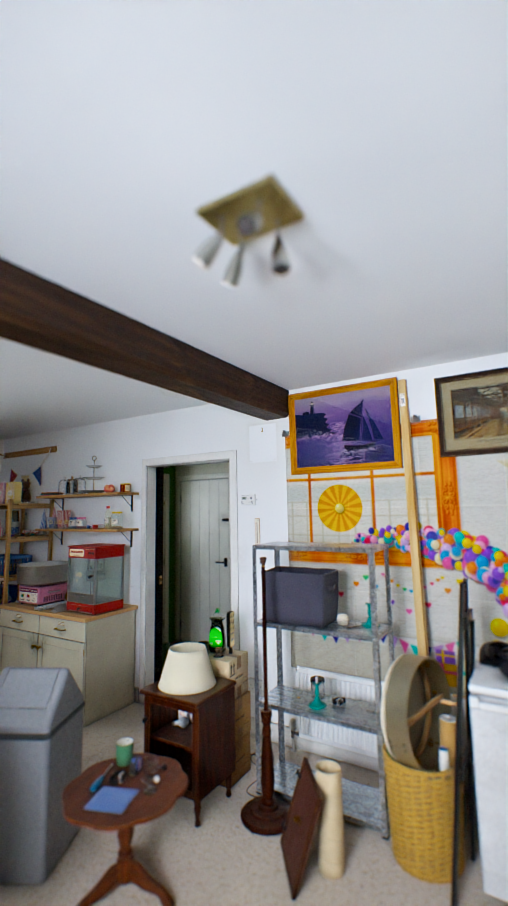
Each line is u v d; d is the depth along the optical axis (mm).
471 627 2152
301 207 1341
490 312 2097
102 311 1930
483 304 2012
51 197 1278
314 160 1161
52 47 867
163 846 2194
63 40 855
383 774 2245
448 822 1962
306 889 1930
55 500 4737
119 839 1933
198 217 1378
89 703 3483
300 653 3141
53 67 906
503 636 2522
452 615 2667
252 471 3498
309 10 811
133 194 1272
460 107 1015
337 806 2017
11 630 3993
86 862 2103
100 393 3386
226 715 2568
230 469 3587
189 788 2365
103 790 1953
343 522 3073
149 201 1302
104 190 1254
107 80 935
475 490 2670
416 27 844
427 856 1955
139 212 1349
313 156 1148
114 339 1972
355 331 2292
